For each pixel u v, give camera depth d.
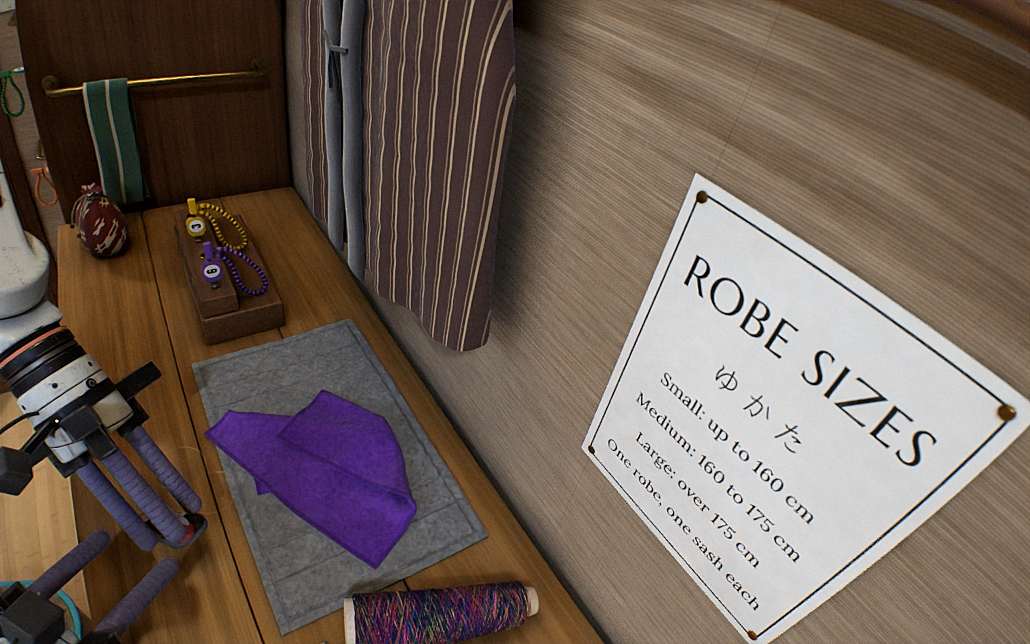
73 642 0.294
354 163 0.484
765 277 0.282
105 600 0.429
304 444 0.582
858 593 0.278
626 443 0.411
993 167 0.187
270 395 0.643
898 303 0.231
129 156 0.780
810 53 0.234
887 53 0.207
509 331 0.516
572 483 0.492
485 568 0.534
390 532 0.539
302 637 0.449
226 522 0.514
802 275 0.265
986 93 0.182
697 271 0.317
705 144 0.293
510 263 0.484
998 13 0.125
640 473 0.406
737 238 0.290
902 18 0.198
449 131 0.369
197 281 0.671
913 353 0.228
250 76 0.823
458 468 0.619
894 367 0.237
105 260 0.768
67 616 0.889
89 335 0.654
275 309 0.713
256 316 0.701
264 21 0.831
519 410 0.538
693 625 0.401
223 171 0.943
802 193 0.256
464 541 0.549
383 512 0.553
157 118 0.821
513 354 0.520
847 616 0.286
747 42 0.257
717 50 0.272
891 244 0.227
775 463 0.305
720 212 0.295
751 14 0.251
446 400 0.688
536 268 0.453
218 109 0.873
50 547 1.195
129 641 0.409
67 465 0.392
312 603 0.472
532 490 0.559
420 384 0.706
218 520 0.514
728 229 0.293
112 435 0.556
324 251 0.889
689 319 0.331
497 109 0.347
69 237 0.791
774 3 0.240
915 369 0.229
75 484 0.502
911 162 0.212
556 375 0.469
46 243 1.337
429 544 0.540
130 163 0.787
